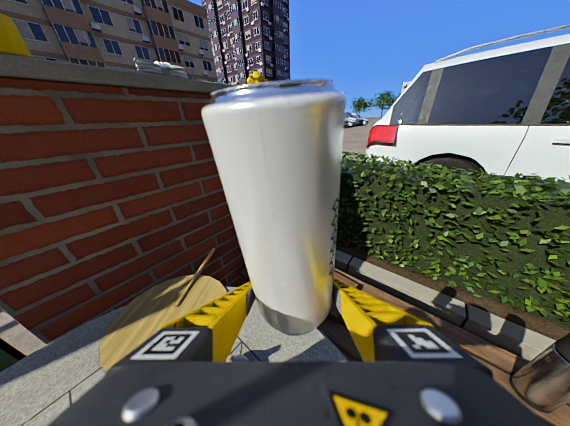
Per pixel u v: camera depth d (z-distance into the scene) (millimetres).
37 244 407
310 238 88
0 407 298
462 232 1066
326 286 118
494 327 956
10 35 322
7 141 345
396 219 1252
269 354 352
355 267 1372
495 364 559
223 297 121
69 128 397
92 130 424
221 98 65
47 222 409
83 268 478
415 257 1282
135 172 508
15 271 393
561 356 412
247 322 409
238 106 59
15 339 1077
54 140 386
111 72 420
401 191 1179
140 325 407
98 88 414
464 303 1085
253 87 59
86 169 434
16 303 406
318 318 129
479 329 990
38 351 371
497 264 998
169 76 506
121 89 443
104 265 510
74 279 470
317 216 84
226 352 91
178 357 60
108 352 361
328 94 63
